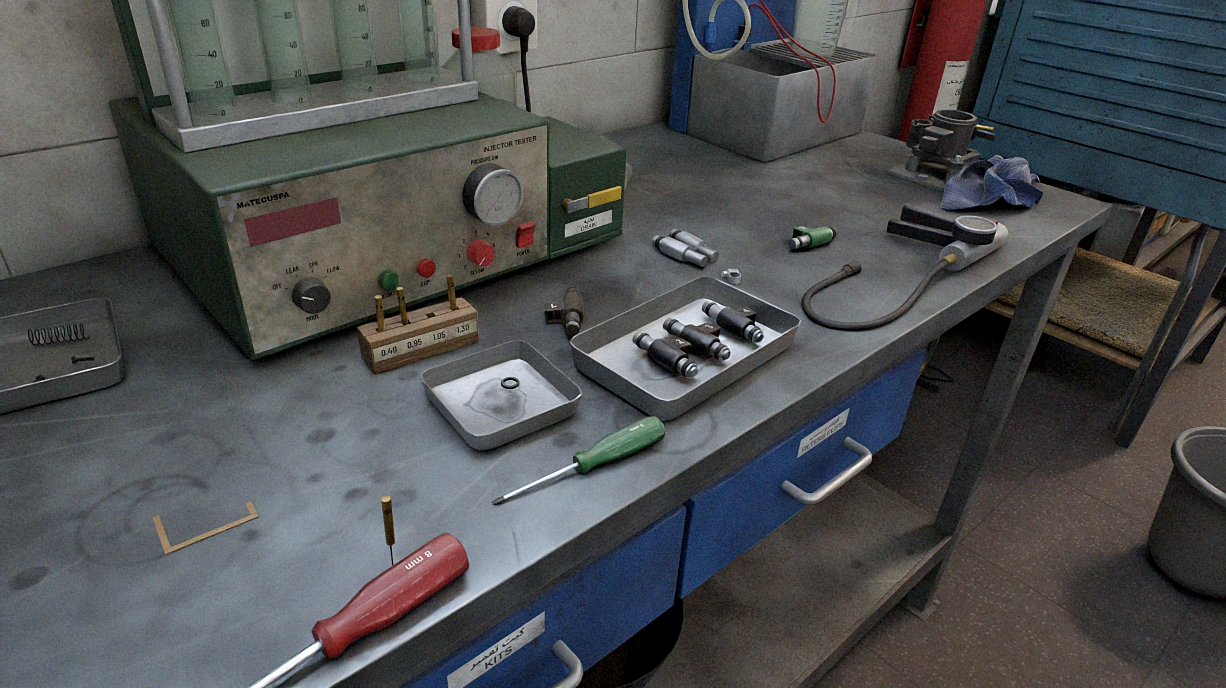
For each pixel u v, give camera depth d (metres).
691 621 1.264
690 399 0.645
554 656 0.624
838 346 0.754
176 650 0.447
